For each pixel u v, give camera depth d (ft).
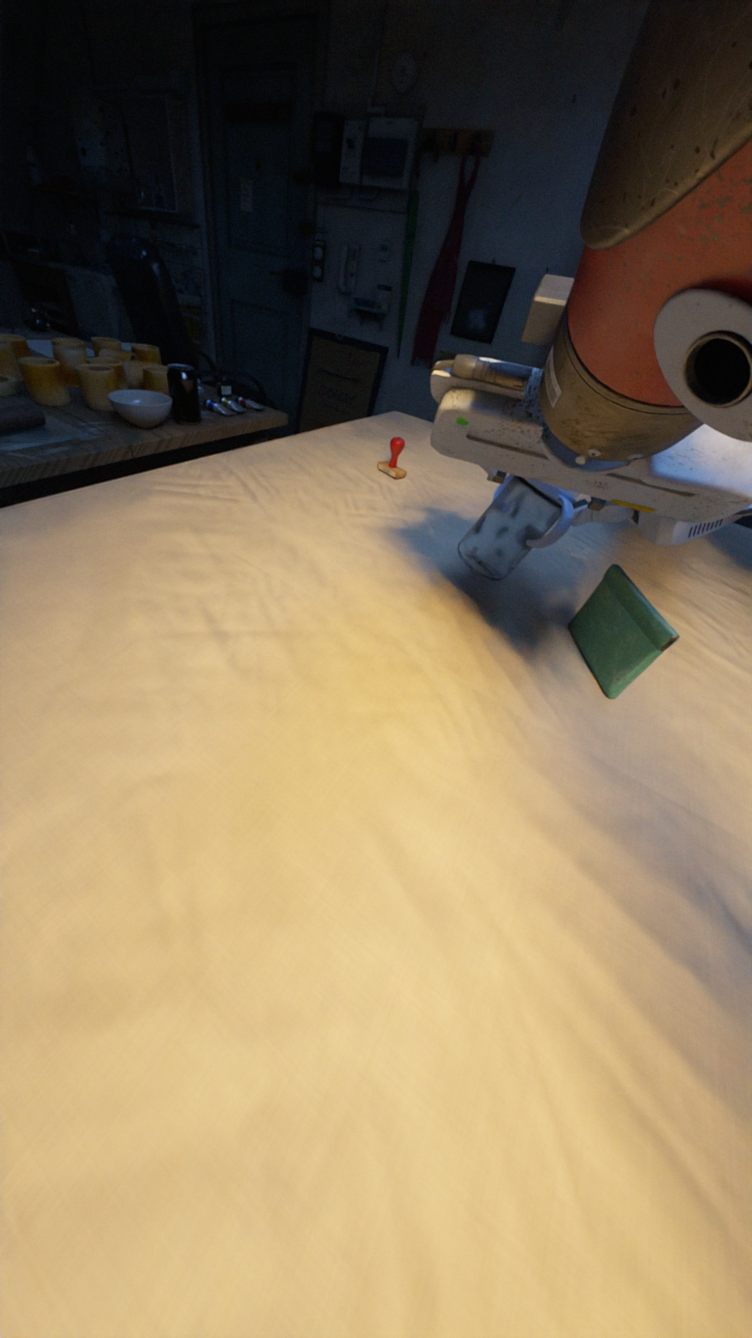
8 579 1.256
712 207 0.253
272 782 0.896
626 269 0.332
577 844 0.897
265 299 8.509
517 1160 0.536
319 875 0.769
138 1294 0.419
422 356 7.300
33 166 9.361
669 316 0.322
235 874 0.748
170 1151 0.497
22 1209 0.447
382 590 1.541
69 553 1.406
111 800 0.811
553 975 0.705
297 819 0.843
